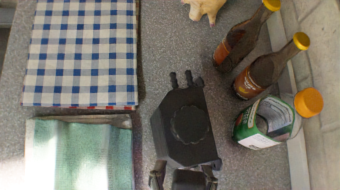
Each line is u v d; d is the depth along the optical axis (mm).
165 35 604
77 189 443
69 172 447
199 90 439
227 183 528
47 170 433
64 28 549
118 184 456
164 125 413
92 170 458
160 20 614
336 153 447
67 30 549
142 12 611
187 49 604
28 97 481
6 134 467
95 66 536
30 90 488
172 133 413
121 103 513
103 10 578
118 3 589
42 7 552
